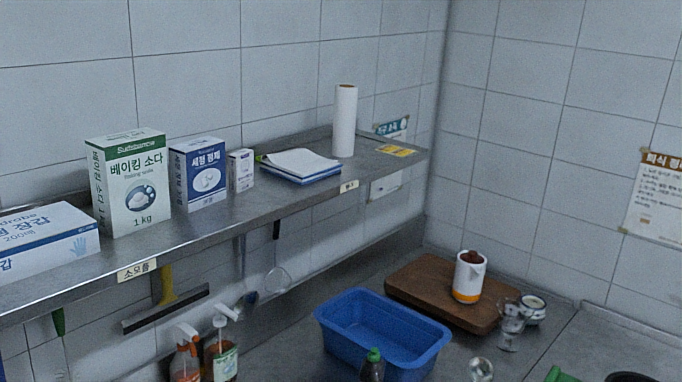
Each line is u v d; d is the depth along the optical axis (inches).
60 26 41.14
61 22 41.12
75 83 43.21
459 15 82.92
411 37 77.79
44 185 43.63
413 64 80.20
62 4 40.81
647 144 70.91
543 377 67.17
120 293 52.13
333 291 79.73
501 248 88.44
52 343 48.13
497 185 86.05
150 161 41.76
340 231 77.95
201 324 61.73
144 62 47.24
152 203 42.98
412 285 82.27
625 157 73.01
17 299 33.33
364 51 70.40
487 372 65.85
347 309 73.00
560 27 74.09
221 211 46.69
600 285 79.58
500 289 82.69
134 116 47.98
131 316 53.90
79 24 42.17
